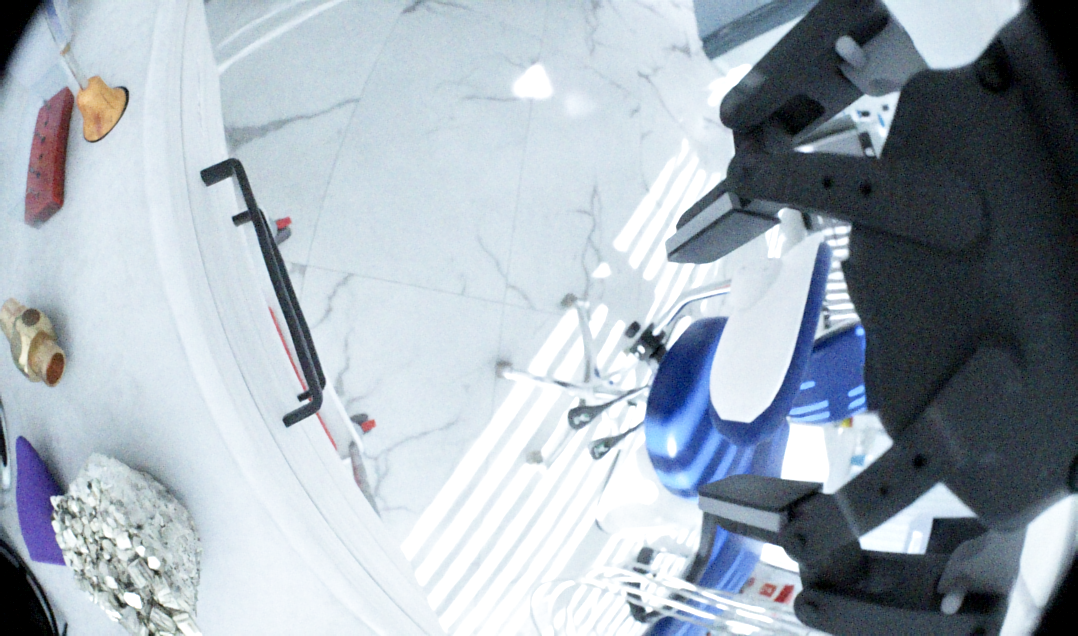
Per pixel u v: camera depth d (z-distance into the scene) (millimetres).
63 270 59
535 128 1249
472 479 1045
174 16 71
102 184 71
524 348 1171
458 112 1088
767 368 381
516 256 1176
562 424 1231
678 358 677
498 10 1193
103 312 76
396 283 967
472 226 1099
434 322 1020
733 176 80
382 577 170
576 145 1349
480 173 1122
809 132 74
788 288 401
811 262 387
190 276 99
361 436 781
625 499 1261
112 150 72
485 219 1124
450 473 1010
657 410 652
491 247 1130
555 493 1199
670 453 627
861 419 3289
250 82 711
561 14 1384
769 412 376
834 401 1049
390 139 965
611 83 1507
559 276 1261
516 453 1131
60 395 55
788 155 63
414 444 962
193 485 96
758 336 420
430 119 1035
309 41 802
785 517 68
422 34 1017
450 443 1019
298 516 110
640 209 1517
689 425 624
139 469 80
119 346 81
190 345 92
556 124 1304
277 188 788
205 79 165
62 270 58
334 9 834
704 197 101
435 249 1033
